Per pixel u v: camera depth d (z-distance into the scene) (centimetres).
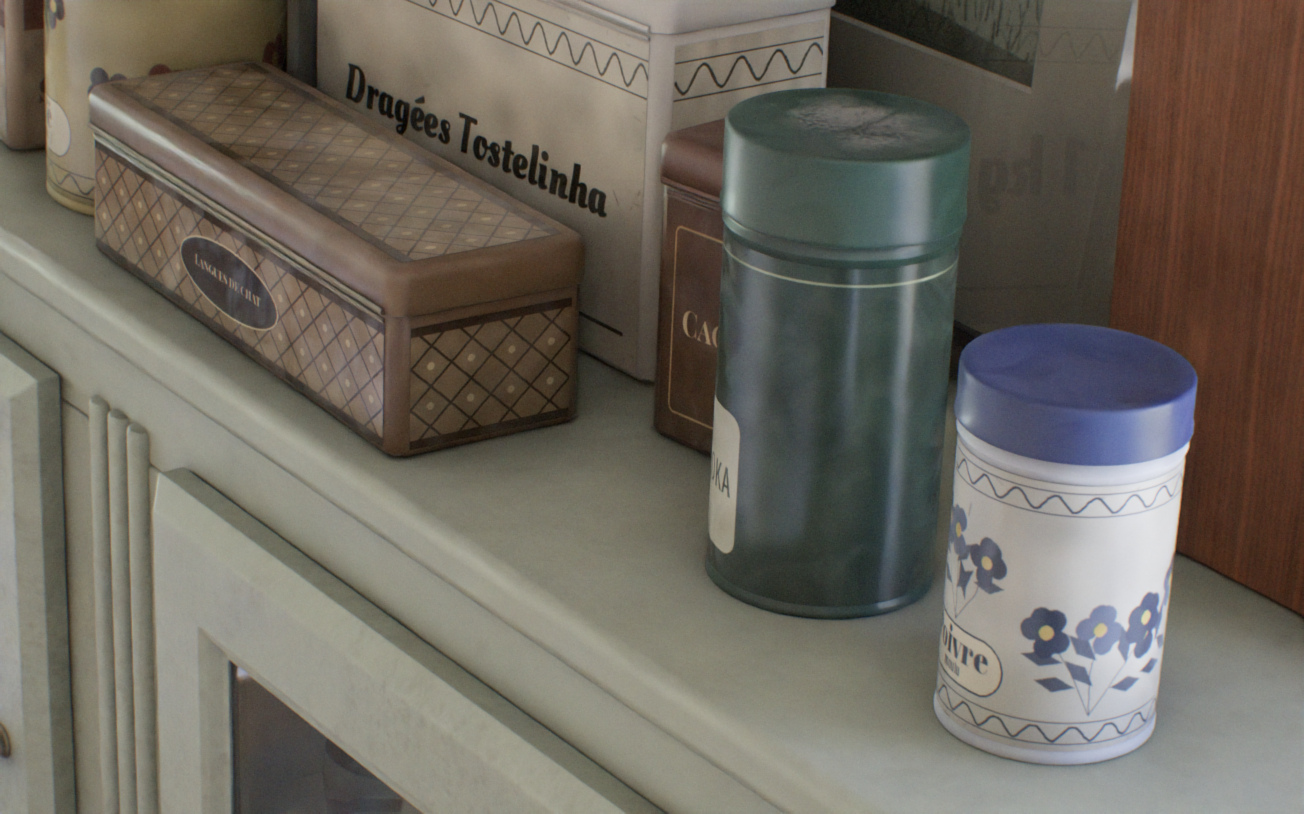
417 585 121.7
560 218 133.8
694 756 108.7
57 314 143.7
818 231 107.3
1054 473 99.7
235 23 145.4
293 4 164.0
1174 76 113.8
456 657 120.4
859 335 108.8
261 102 139.4
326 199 128.0
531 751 114.6
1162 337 117.0
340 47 144.6
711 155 120.9
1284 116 109.8
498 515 119.7
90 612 146.9
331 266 124.6
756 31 128.9
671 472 123.9
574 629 112.2
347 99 145.0
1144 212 116.5
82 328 140.5
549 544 117.5
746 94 129.6
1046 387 100.5
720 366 112.5
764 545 112.4
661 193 128.7
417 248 123.2
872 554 112.1
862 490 111.0
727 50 128.2
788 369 109.6
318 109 138.8
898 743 104.6
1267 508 114.3
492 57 135.3
